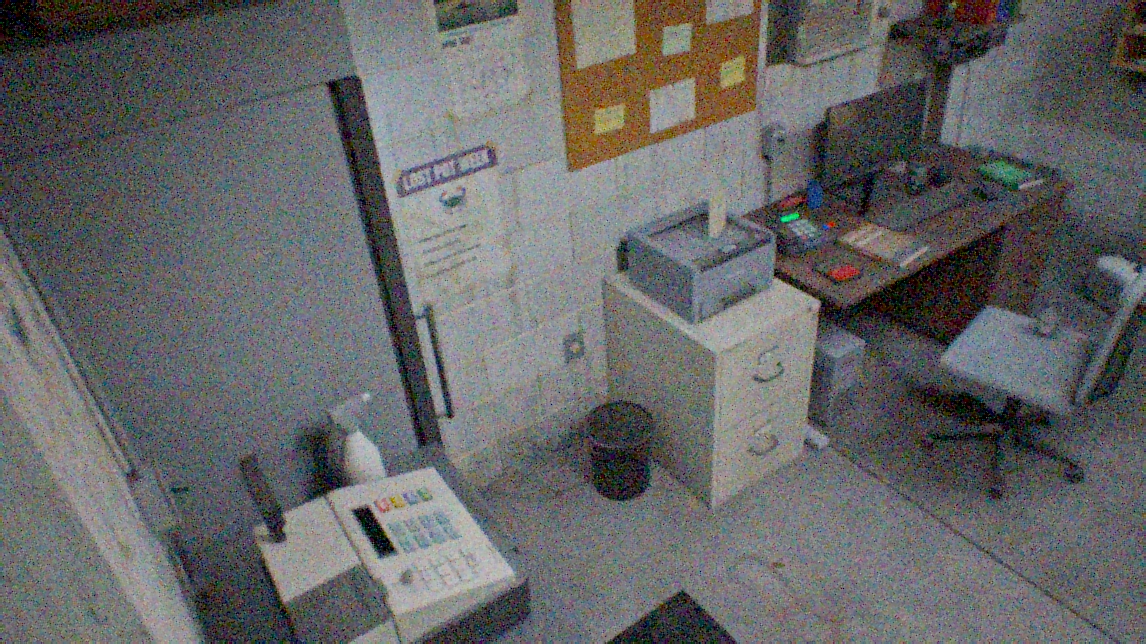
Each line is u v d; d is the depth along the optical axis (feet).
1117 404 10.424
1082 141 13.319
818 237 9.694
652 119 8.924
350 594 4.354
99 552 3.041
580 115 8.356
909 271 9.114
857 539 8.919
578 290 9.492
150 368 4.857
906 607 8.152
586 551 9.067
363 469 5.533
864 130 10.131
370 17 6.753
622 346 9.795
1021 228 10.404
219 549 5.536
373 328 5.634
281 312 5.185
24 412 2.738
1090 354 8.939
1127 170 12.897
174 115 4.332
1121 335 7.735
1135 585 8.161
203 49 4.274
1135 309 7.576
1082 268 13.215
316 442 5.778
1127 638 7.683
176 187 4.496
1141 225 13.030
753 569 8.687
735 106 9.578
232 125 4.522
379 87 7.055
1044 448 9.447
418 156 7.562
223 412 5.259
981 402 10.181
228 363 5.130
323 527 4.801
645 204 9.497
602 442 10.564
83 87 4.041
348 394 5.755
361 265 5.367
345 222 5.167
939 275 11.314
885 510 9.236
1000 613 8.012
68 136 4.096
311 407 5.626
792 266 9.343
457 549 4.754
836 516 9.217
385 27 6.861
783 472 9.862
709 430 8.805
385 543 4.691
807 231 9.755
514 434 9.927
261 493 4.387
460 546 4.782
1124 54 11.751
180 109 4.336
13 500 2.773
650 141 9.057
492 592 4.619
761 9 9.206
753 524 9.211
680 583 8.607
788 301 8.847
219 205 4.672
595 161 8.733
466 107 7.618
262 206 4.817
